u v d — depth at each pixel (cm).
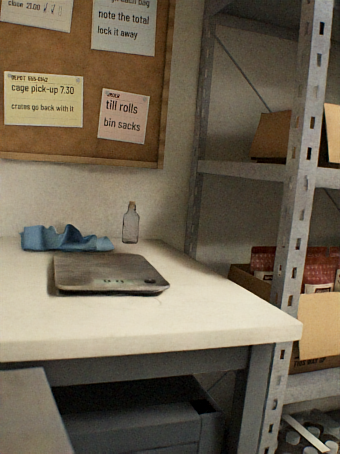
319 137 68.7
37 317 51.4
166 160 110.2
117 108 102.4
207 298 64.4
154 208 111.4
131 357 52.4
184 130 110.3
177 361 54.6
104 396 64.1
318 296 79.9
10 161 98.0
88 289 59.8
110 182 106.5
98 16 97.0
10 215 100.2
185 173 112.5
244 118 115.1
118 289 60.9
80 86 98.7
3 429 32.4
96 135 102.2
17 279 66.2
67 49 96.5
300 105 68.0
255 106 115.6
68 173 102.8
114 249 94.4
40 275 69.5
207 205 116.2
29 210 101.4
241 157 116.9
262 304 63.3
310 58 65.6
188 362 55.1
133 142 105.1
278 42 114.4
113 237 109.3
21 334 46.1
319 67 66.4
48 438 31.9
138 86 103.3
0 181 98.1
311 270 87.4
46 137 98.6
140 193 109.5
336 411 142.5
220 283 73.3
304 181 69.6
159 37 102.7
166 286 63.1
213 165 98.8
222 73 110.8
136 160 106.4
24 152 97.6
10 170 98.4
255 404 59.2
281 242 72.6
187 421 59.5
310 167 69.1
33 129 97.3
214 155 114.2
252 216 121.3
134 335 48.8
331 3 65.2
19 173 99.2
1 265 73.5
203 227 116.9
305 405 141.5
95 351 47.5
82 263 72.3
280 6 96.9
